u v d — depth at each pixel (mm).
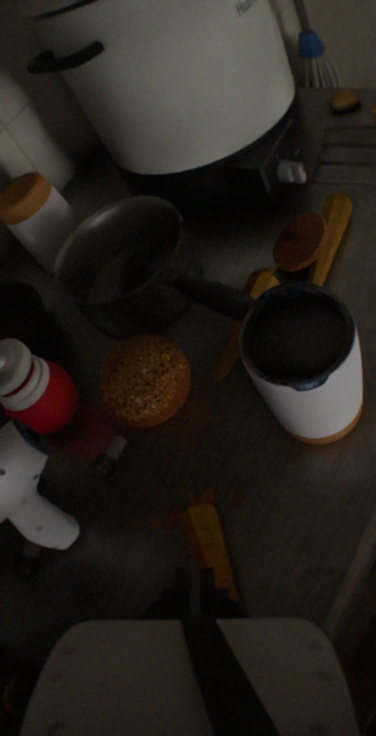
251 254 563
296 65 1368
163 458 459
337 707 109
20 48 682
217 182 590
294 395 326
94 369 557
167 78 487
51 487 488
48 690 125
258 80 521
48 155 772
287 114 575
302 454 407
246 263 558
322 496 380
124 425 498
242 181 574
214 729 86
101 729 103
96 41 455
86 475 480
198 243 608
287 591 347
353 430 401
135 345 473
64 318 627
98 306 516
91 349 577
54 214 615
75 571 424
